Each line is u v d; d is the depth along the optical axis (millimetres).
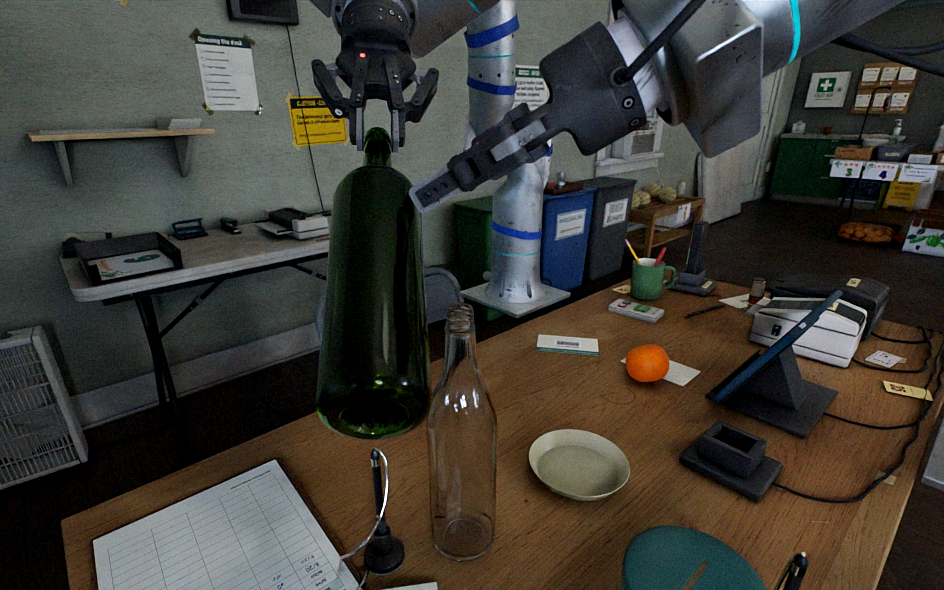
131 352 2044
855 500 612
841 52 5899
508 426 766
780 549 549
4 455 1673
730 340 1034
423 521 593
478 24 970
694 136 328
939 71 328
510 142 299
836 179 5905
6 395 1577
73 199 1776
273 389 2263
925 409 787
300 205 2352
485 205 2747
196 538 566
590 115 310
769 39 272
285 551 546
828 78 5947
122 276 1498
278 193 2265
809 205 6128
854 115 5962
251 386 2289
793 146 6151
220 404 2153
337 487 648
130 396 2073
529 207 1140
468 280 2949
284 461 697
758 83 276
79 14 1648
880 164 4129
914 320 2885
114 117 1787
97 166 1795
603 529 578
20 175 1663
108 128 1785
